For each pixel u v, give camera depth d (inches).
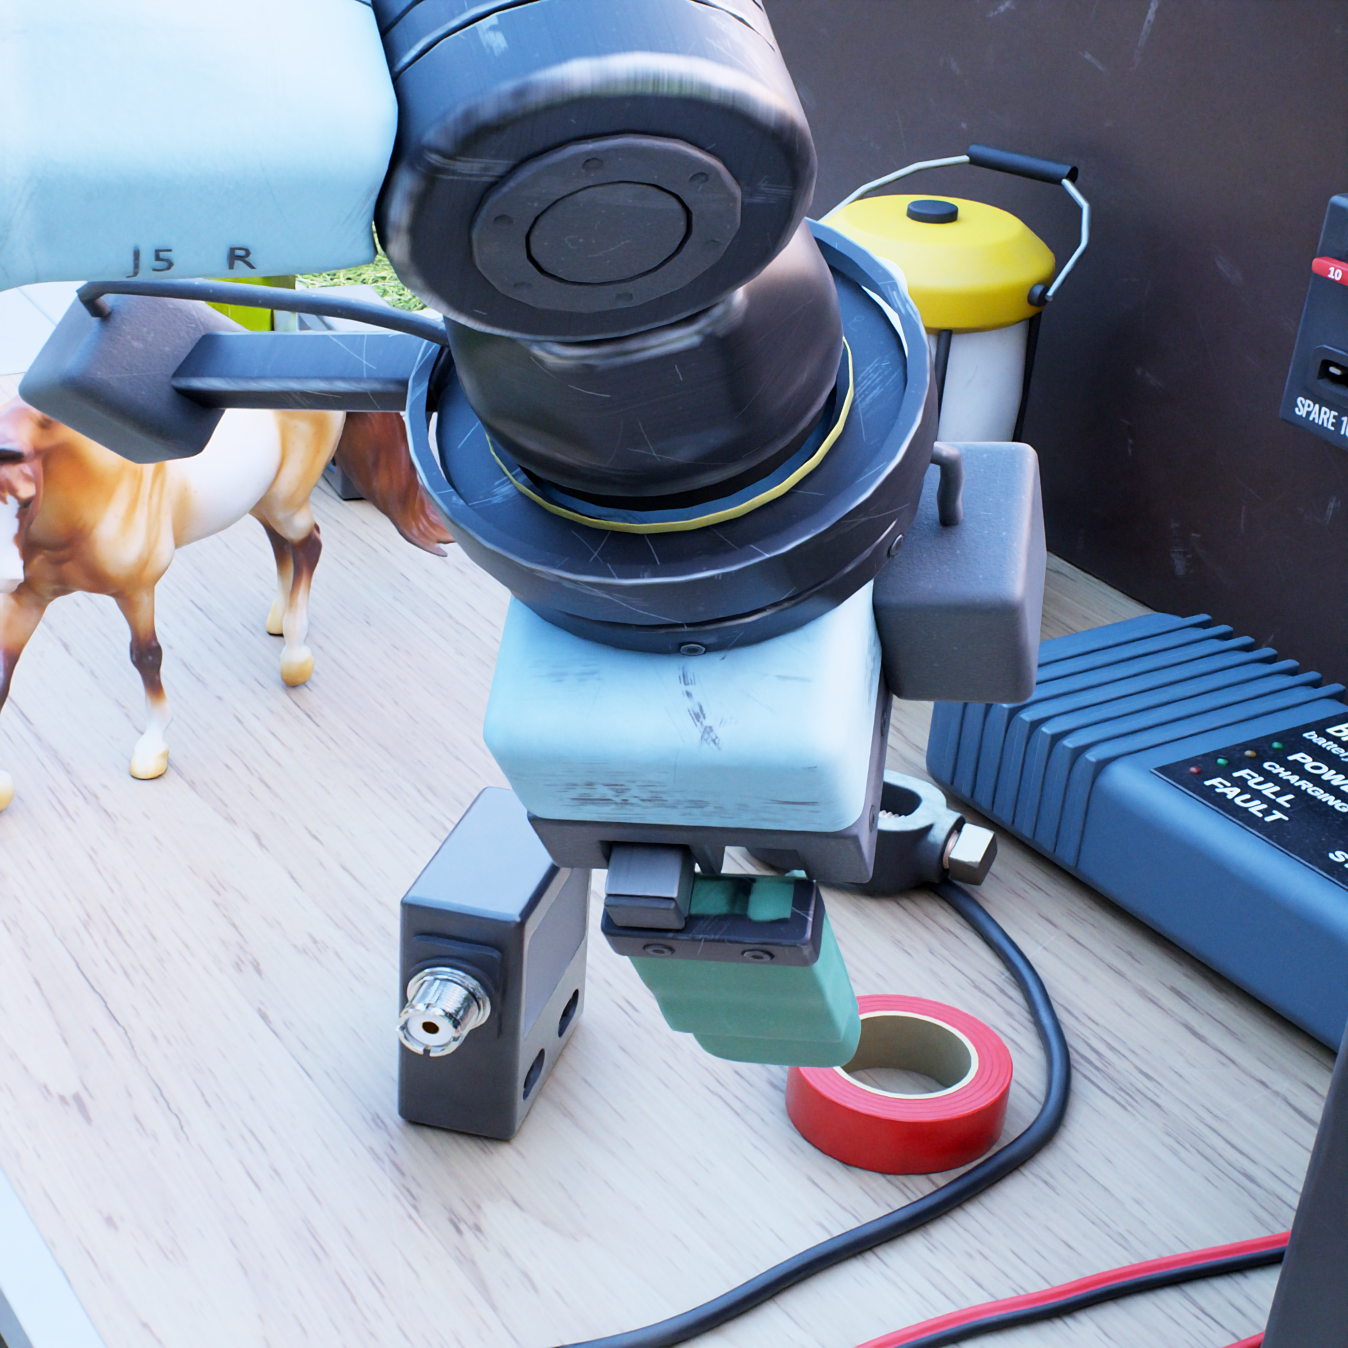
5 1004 25.12
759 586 12.34
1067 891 28.10
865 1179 23.31
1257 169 31.23
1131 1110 24.49
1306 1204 17.20
